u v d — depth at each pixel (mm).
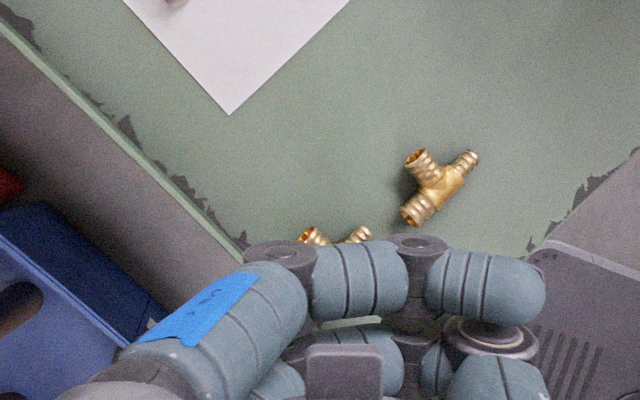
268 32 314
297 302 182
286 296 178
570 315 888
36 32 291
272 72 317
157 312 960
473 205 354
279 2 314
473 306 200
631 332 913
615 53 364
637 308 911
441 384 213
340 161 332
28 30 290
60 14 292
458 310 204
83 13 294
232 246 295
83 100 272
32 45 291
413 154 339
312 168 328
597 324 899
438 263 205
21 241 743
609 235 1217
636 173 1215
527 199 362
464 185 351
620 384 918
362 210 338
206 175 315
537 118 357
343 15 323
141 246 1006
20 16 289
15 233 749
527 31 349
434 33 336
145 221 1003
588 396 908
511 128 354
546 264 870
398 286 202
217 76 310
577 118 363
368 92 331
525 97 354
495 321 201
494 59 347
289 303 178
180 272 1025
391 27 330
